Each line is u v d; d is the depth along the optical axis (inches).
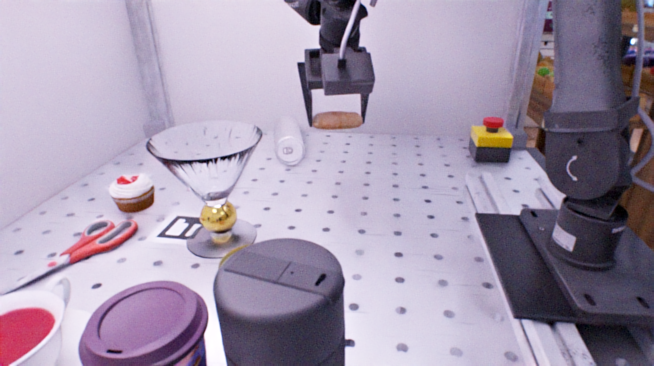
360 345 15.21
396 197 26.00
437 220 23.37
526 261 16.82
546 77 63.15
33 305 14.45
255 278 9.03
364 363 14.46
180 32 35.32
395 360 14.56
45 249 21.07
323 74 20.33
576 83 13.85
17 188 23.87
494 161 30.99
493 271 18.80
